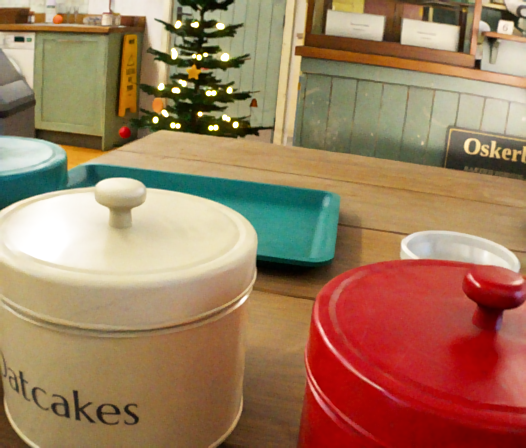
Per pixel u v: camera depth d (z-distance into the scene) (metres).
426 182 0.816
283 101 4.456
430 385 0.167
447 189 0.790
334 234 0.521
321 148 2.258
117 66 4.210
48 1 4.453
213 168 0.777
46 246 0.237
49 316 0.217
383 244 0.561
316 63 2.161
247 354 0.354
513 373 0.174
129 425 0.235
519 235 0.626
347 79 2.167
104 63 4.045
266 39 4.373
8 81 2.183
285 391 0.320
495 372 0.175
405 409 0.160
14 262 0.219
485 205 0.731
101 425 0.232
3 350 0.244
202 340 0.241
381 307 0.214
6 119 2.082
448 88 2.088
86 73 4.101
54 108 4.228
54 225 0.260
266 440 0.278
